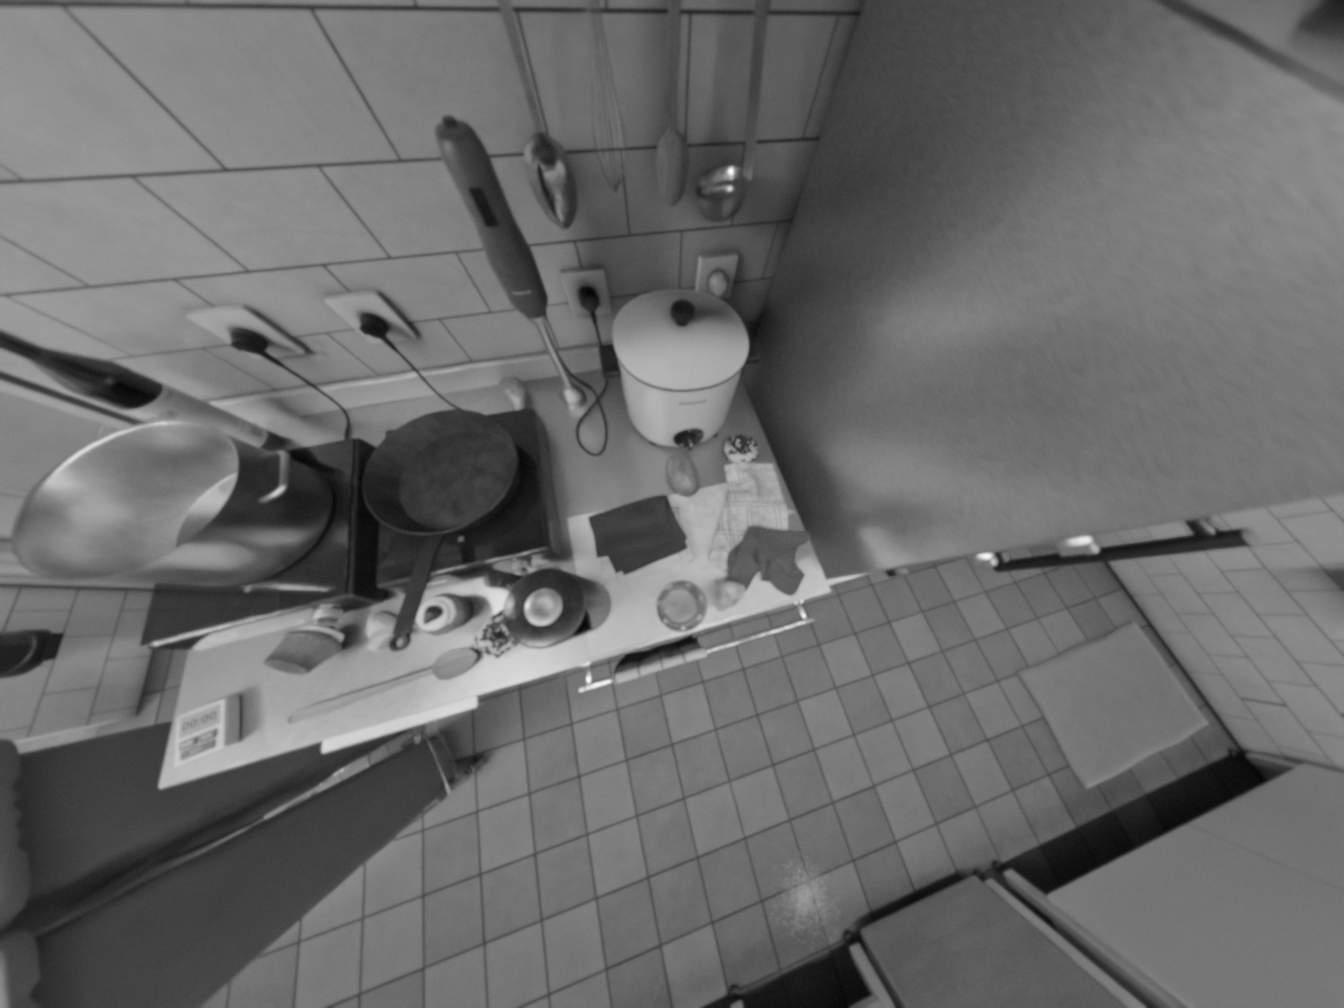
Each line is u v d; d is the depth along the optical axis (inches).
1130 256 8.52
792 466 29.19
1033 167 9.85
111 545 16.28
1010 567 19.61
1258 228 6.85
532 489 21.40
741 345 20.20
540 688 48.38
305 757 28.10
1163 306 8.22
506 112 14.10
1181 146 7.46
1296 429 6.97
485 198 13.30
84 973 15.40
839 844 44.19
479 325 22.78
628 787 44.87
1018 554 61.28
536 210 17.56
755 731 48.24
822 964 39.93
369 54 11.96
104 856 17.78
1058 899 37.69
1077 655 54.97
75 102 11.36
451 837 41.84
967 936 36.39
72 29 10.23
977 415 13.10
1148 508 9.29
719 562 23.35
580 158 16.08
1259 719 49.45
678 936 40.10
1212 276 7.48
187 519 19.10
